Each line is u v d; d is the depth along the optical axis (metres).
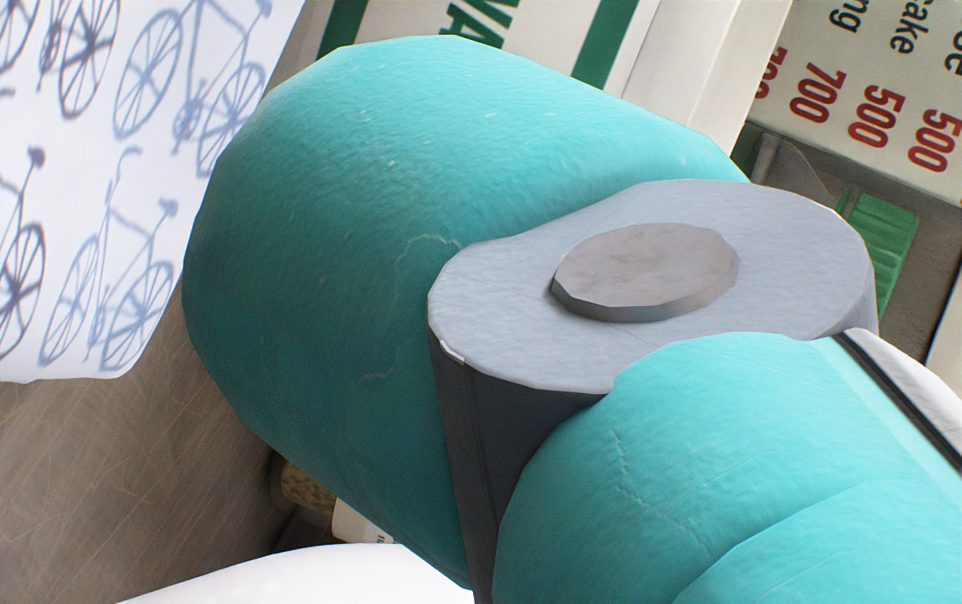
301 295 0.100
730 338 0.085
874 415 0.080
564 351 0.086
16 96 0.268
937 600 0.070
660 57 0.405
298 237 0.101
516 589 0.083
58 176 0.293
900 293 0.741
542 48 0.412
